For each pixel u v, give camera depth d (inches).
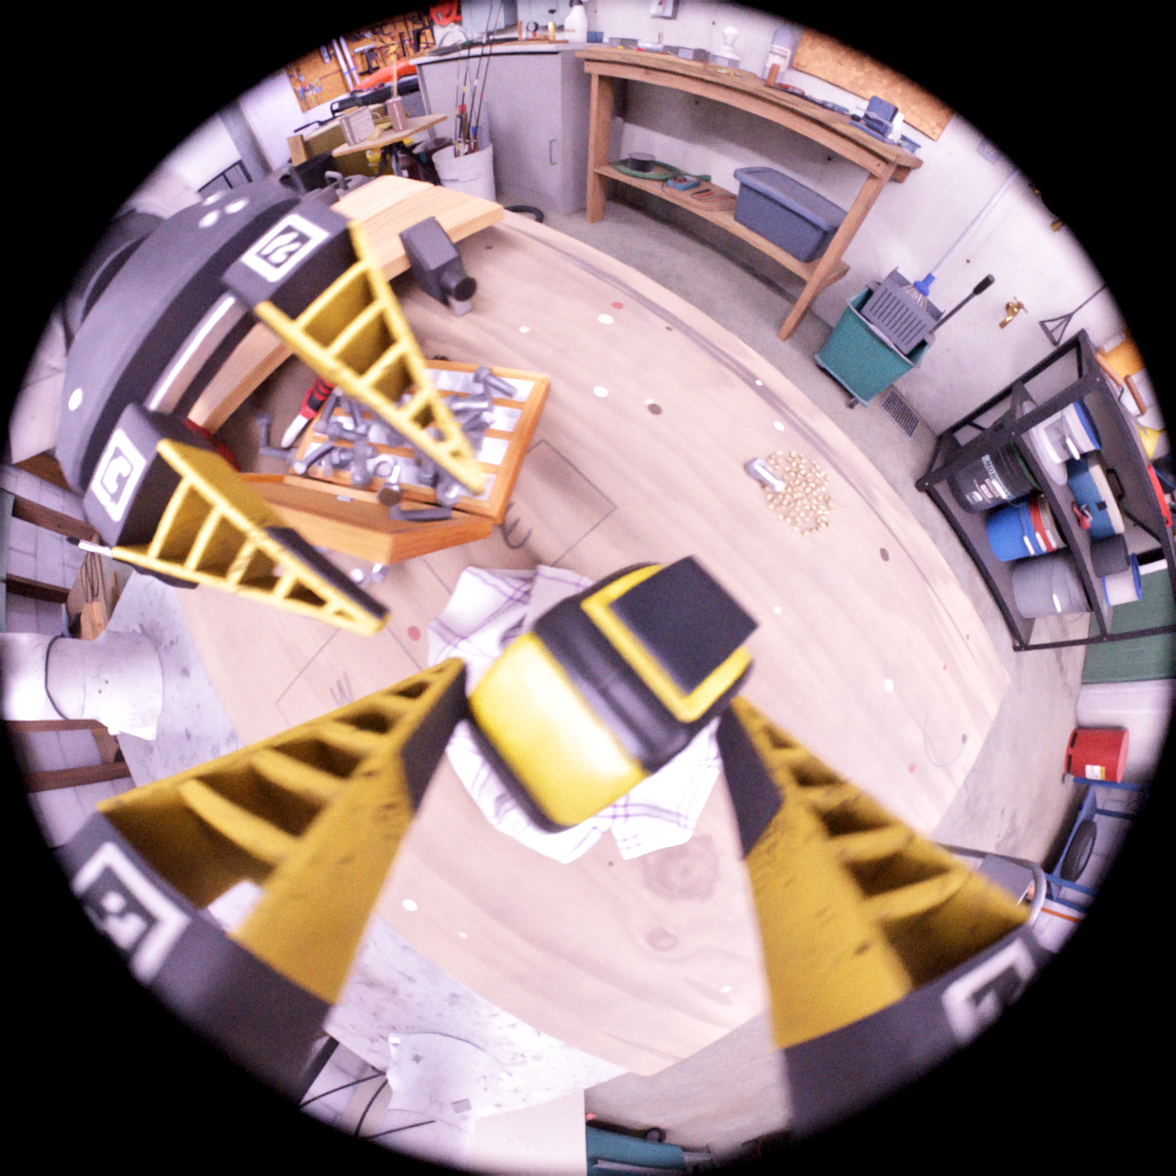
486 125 35.00
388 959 11.23
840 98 14.46
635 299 12.60
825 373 47.04
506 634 10.04
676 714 2.71
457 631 9.34
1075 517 22.68
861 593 10.69
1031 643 40.32
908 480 44.27
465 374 10.95
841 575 10.77
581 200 51.84
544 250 13.19
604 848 9.17
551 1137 12.87
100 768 21.72
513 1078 9.46
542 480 11.01
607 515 10.85
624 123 37.19
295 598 3.06
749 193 31.76
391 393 3.42
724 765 3.30
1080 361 15.43
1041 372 22.43
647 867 9.07
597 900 8.82
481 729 3.23
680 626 3.06
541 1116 16.19
